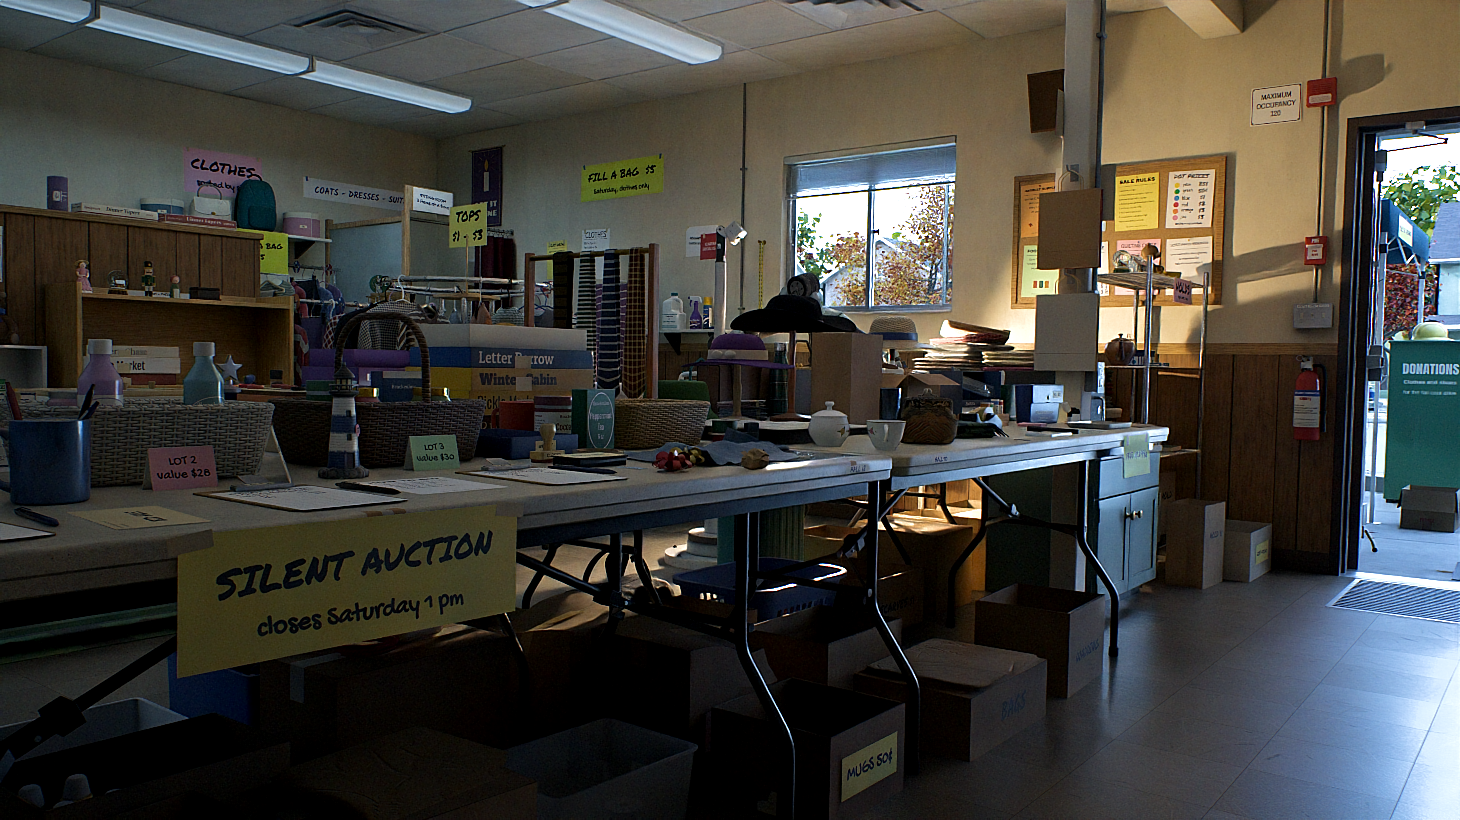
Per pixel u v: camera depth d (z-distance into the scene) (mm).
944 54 6221
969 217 6151
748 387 3784
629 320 2844
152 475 1404
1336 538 5066
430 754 1818
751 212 7082
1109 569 4138
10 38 6360
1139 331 5593
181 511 1223
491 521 1373
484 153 8653
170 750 2134
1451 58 4752
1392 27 4883
